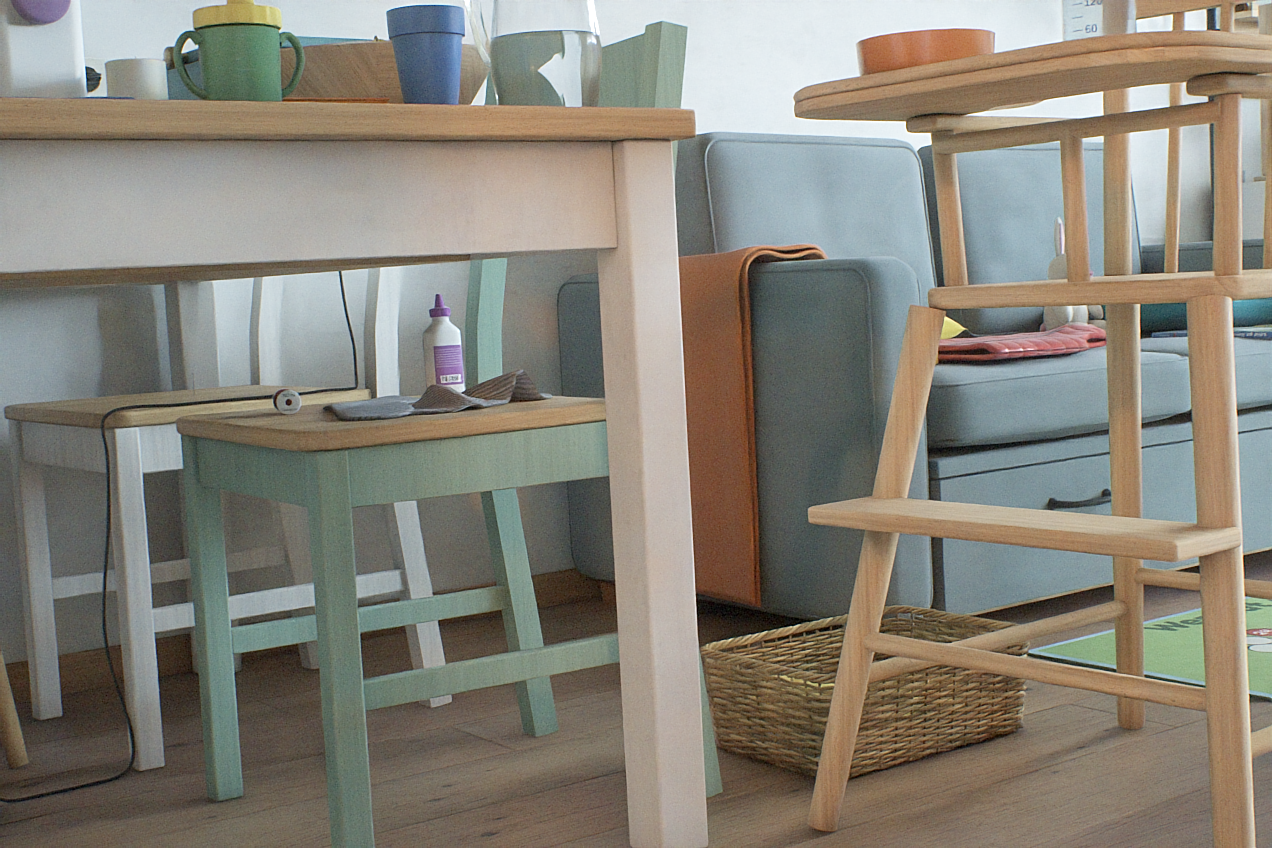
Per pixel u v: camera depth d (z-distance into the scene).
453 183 1.611
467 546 3.096
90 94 2.635
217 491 2.028
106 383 2.707
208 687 2.033
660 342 1.732
